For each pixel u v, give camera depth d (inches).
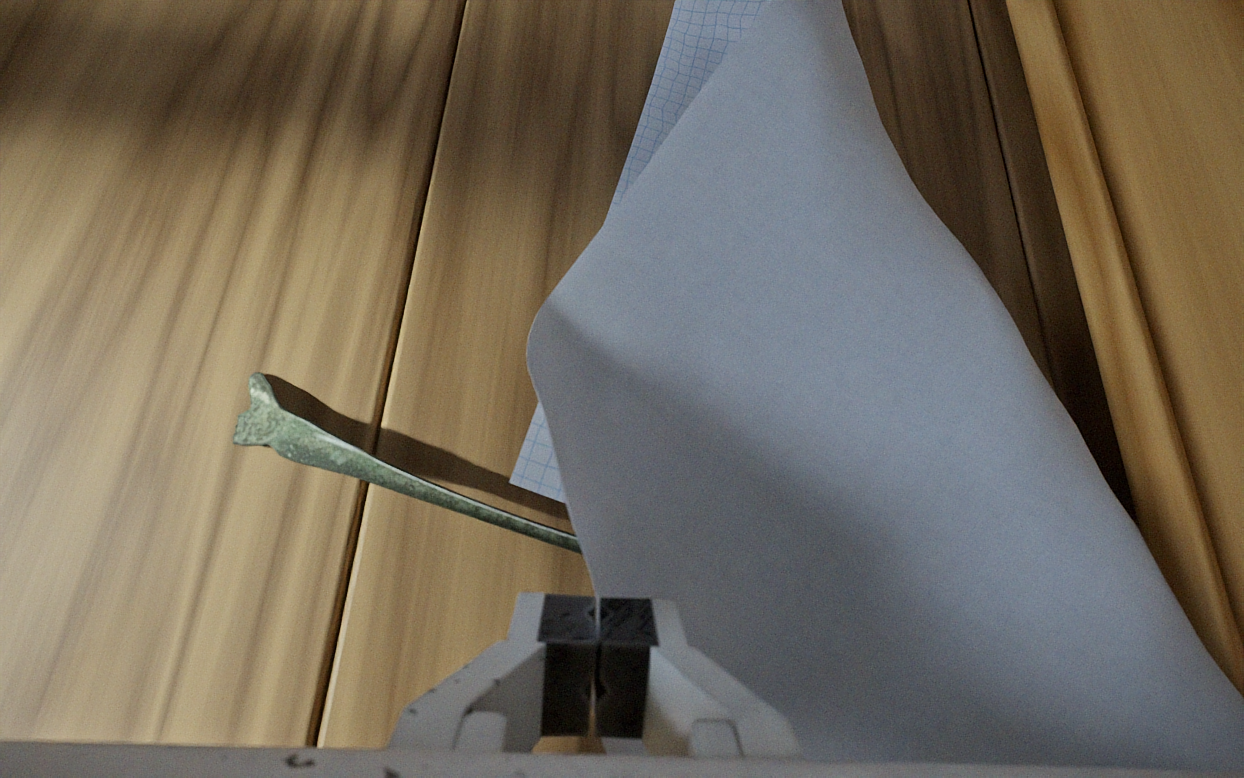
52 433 5.49
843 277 6.20
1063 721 5.04
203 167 6.66
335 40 7.57
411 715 2.93
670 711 3.56
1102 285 7.14
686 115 6.43
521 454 5.77
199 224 6.42
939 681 5.31
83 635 5.01
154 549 5.31
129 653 5.02
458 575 5.65
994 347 6.02
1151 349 6.84
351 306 6.39
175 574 5.27
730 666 5.51
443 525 5.78
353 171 6.96
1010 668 5.21
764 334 6.23
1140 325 6.79
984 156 8.80
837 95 6.54
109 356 5.81
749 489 5.95
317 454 5.32
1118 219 7.74
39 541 5.18
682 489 5.88
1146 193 7.57
